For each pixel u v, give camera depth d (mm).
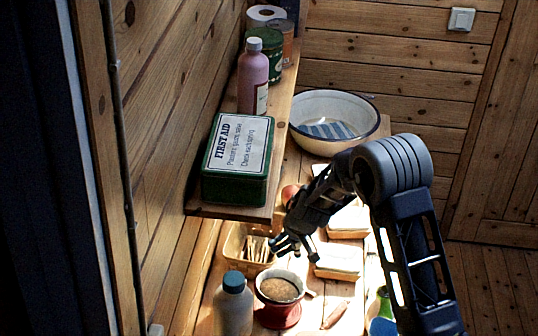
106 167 669
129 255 797
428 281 905
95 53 600
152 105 875
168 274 1107
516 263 2696
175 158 1062
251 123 1279
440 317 895
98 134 633
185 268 1267
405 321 916
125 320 811
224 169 1150
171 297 1156
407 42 2245
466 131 2435
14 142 593
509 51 2223
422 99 2375
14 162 624
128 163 761
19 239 690
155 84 879
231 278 1268
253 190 1160
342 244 1703
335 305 1529
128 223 819
